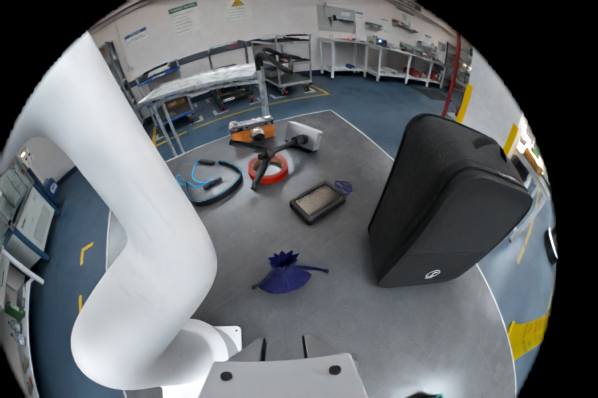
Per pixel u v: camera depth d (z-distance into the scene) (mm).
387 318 356
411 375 295
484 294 332
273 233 467
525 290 921
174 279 136
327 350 136
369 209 475
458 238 218
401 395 280
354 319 365
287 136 592
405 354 317
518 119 368
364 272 405
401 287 380
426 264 285
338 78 2994
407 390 282
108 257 487
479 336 291
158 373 158
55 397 861
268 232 469
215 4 1443
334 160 564
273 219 484
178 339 204
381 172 532
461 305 336
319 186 497
